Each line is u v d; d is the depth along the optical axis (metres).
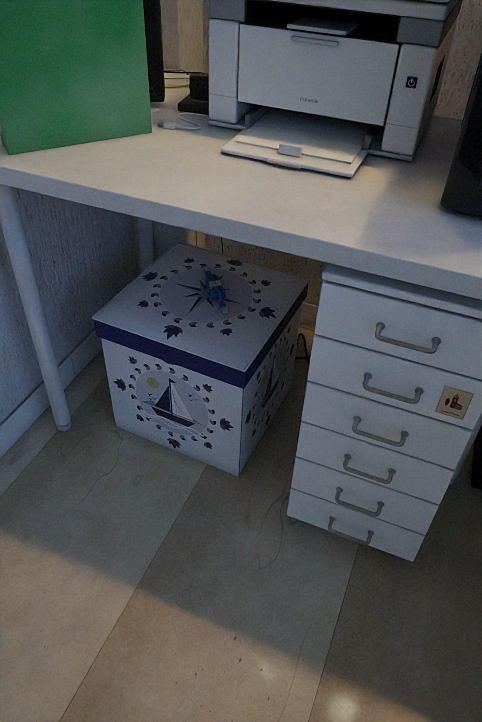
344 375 0.943
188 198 0.875
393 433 0.980
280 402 1.567
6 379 1.364
